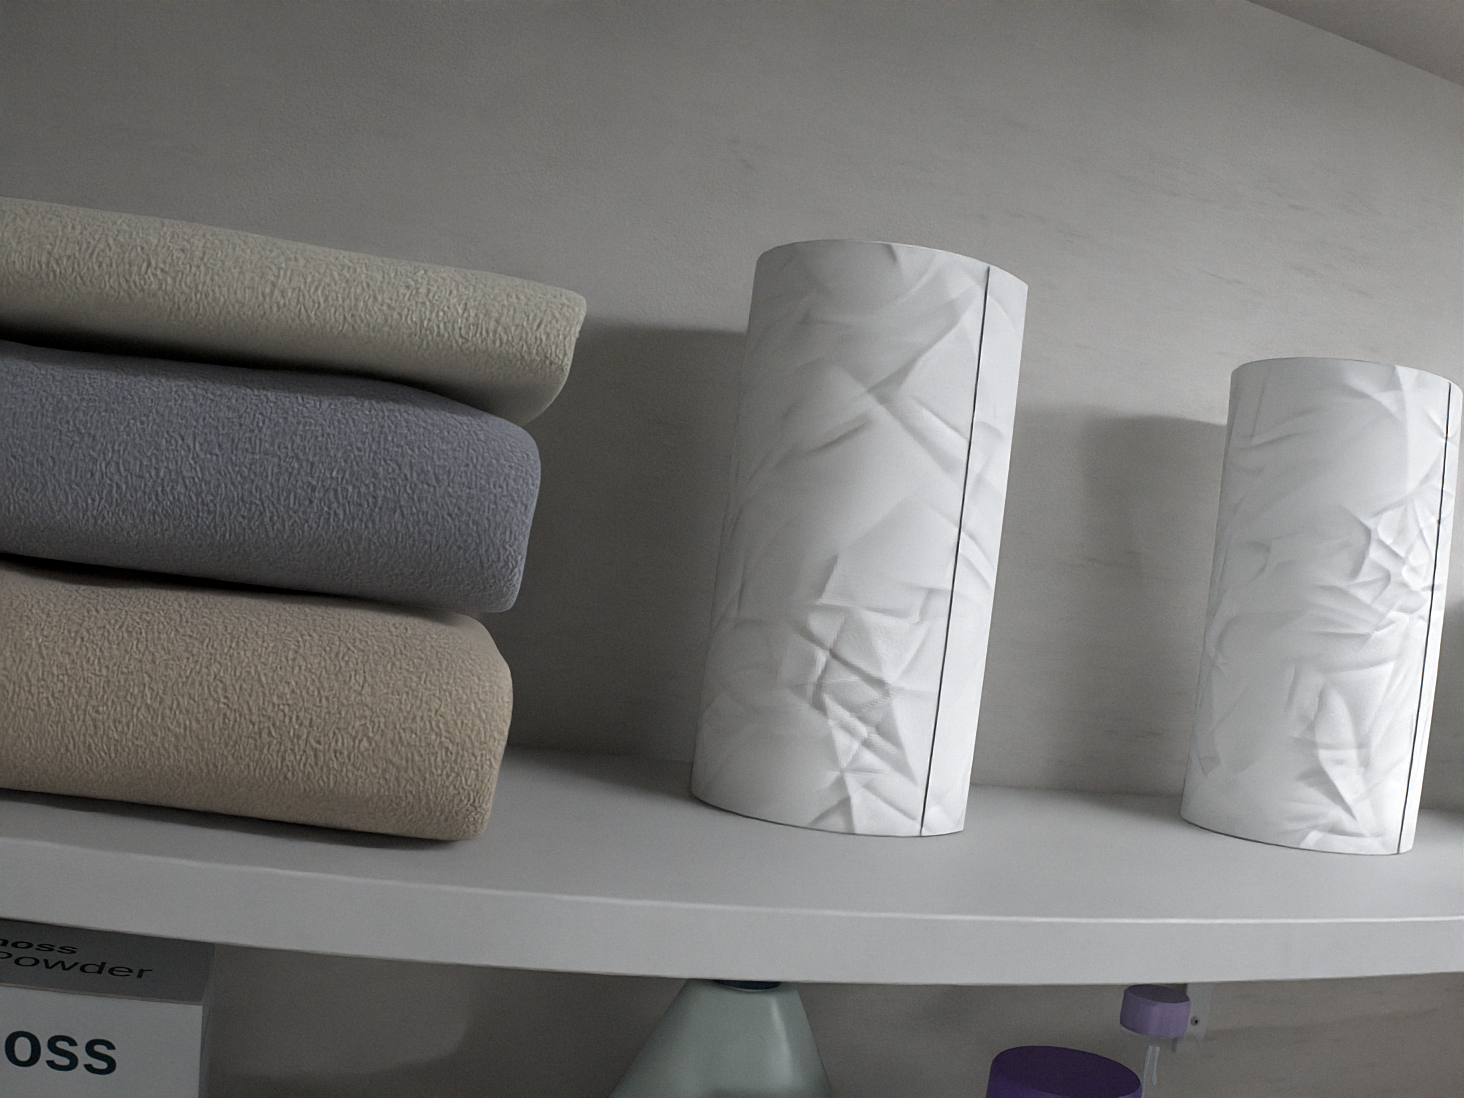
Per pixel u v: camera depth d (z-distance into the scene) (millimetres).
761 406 515
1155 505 700
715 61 629
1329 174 733
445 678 359
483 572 370
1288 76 724
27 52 539
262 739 339
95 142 550
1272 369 589
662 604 626
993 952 379
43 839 310
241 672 342
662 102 622
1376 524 557
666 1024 544
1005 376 513
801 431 499
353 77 582
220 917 320
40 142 542
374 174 586
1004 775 677
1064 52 682
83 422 333
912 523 491
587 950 346
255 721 339
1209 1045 718
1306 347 728
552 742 613
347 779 345
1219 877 475
